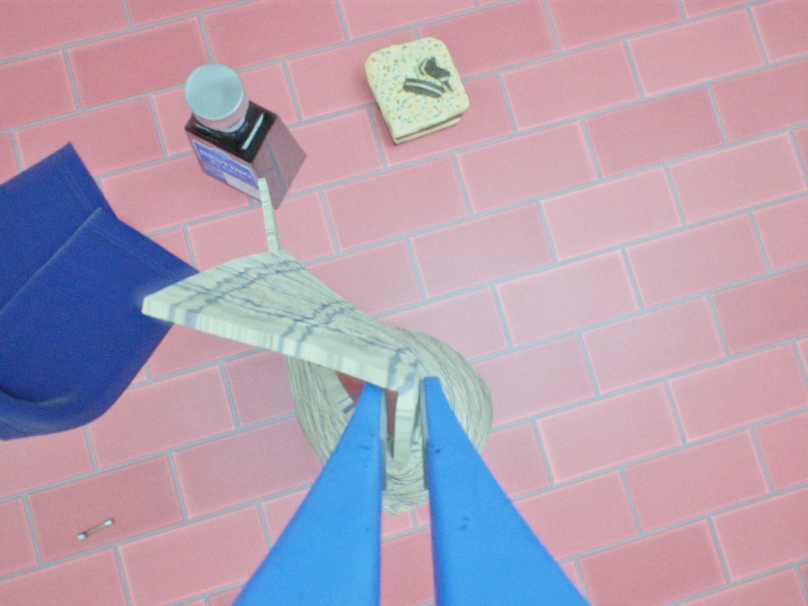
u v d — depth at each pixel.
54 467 0.610
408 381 0.158
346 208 0.644
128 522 0.609
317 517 0.125
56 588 0.601
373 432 0.150
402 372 0.162
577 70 0.666
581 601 0.107
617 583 0.622
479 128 0.656
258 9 0.658
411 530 0.619
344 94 0.654
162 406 0.619
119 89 0.645
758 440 0.640
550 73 0.665
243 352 0.627
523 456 0.629
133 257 0.623
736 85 0.672
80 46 0.647
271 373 0.626
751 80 0.673
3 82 0.641
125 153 0.639
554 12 0.671
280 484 0.618
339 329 0.186
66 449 0.612
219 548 0.610
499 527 0.122
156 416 0.618
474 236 0.646
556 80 0.664
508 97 0.661
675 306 0.649
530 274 0.645
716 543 0.630
